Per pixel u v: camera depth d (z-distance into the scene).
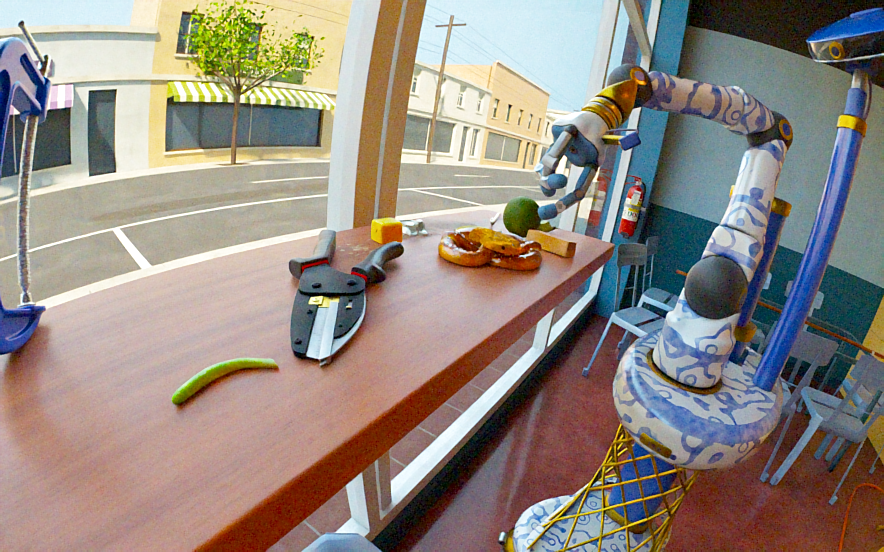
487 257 0.469
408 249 0.486
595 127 0.460
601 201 3.029
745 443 0.508
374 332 0.275
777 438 1.970
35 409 0.099
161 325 0.210
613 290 3.215
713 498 1.483
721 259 0.569
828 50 0.408
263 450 0.150
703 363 0.580
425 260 0.456
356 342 0.257
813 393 1.651
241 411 0.167
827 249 0.519
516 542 0.949
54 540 0.059
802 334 1.301
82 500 0.081
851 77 1.973
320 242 0.383
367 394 0.208
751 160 0.563
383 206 0.656
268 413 0.172
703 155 2.795
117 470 0.103
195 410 0.155
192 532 0.099
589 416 1.955
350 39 0.475
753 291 0.701
